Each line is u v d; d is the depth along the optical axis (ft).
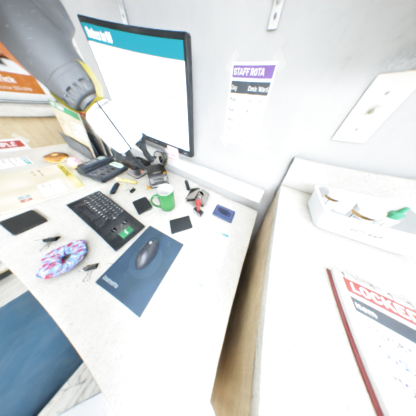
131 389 0.944
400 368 0.681
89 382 2.541
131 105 2.041
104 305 1.214
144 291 1.280
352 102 1.185
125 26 1.521
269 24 1.181
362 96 1.144
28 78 2.907
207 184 2.505
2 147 2.810
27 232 1.670
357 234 1.126
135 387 0.948
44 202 1.992
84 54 2.475
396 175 1.293
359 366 0.683
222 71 1.498
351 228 1.114
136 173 2.606
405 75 1.045
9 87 2.787
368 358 0.681
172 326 1.130
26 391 1.510
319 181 1.491
